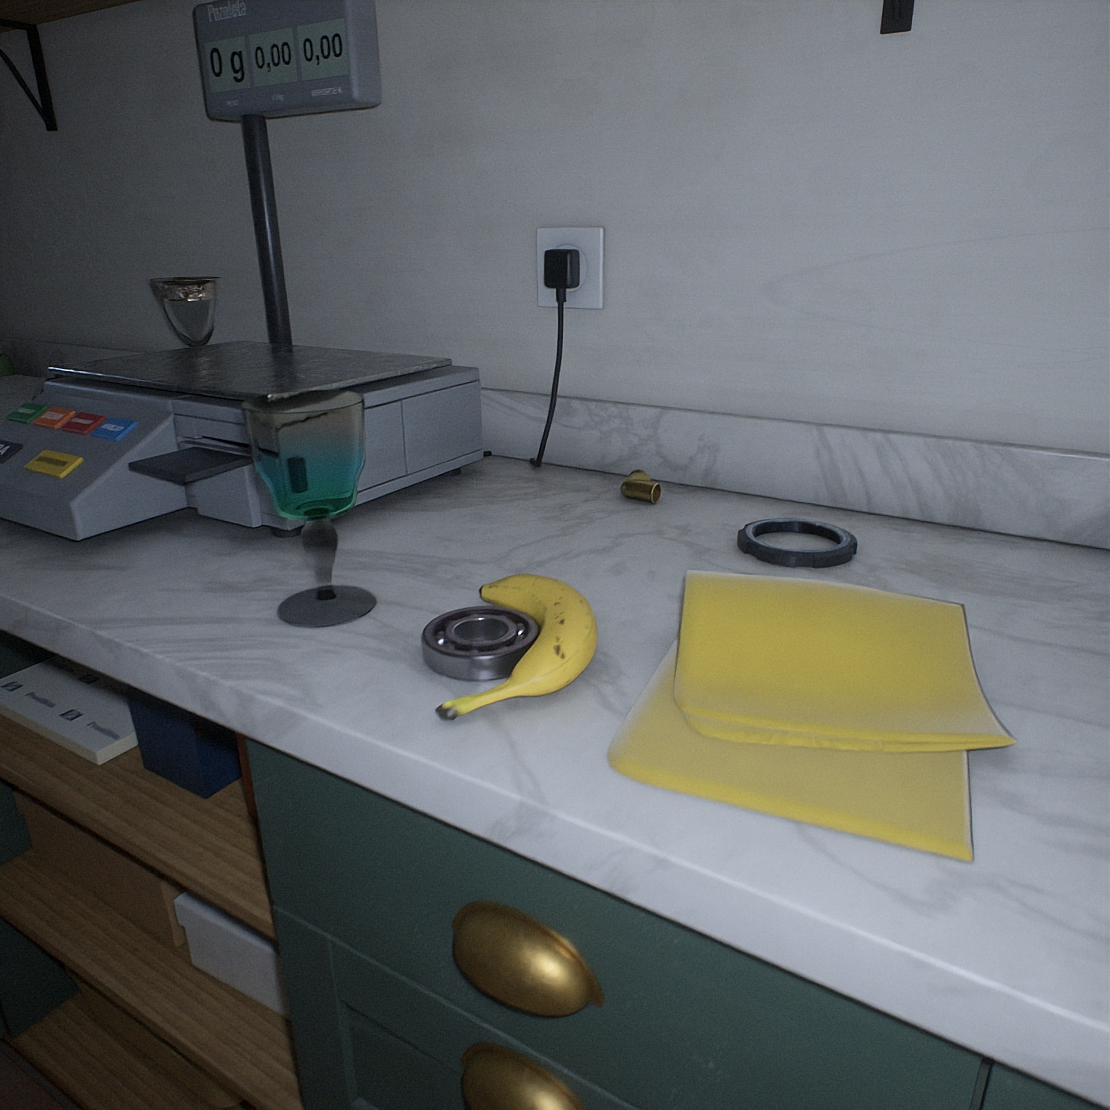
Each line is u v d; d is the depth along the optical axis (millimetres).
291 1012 666
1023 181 694
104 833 811
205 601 645
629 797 419
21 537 784
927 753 446
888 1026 370
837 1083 395
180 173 1215
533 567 703
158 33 1153
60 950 982
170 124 1195
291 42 897
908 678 491
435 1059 590
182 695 562
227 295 1242
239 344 1039
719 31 780
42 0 1140
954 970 321
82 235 1381
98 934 1004
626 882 398
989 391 755
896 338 781
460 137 957
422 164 995
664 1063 454
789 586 535
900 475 797
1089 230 681
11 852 1125
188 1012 903
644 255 885
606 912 442
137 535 786
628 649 565
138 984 937
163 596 654
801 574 683
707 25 784
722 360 876
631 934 437
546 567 702
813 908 350
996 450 747
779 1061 410
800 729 460
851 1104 395
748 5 761
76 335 1478
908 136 727
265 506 756
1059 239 693
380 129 1010
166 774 868
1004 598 636
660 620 606
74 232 1390
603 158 876
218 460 732
